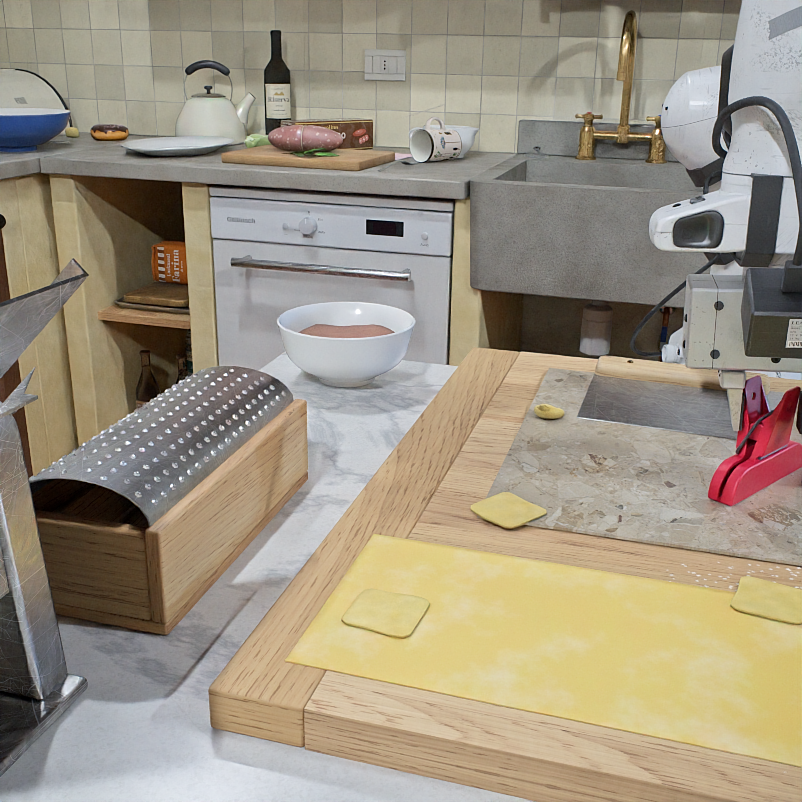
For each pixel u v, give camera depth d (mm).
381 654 488
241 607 572
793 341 536
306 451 727
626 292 2059
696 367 637
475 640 501
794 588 551
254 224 2277
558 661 485
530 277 2109
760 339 539
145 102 2902
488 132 2635
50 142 2643
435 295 2208
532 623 516
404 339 920
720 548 594
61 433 2641
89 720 475
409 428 842
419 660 484
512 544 600
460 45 2581
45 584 474
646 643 501
